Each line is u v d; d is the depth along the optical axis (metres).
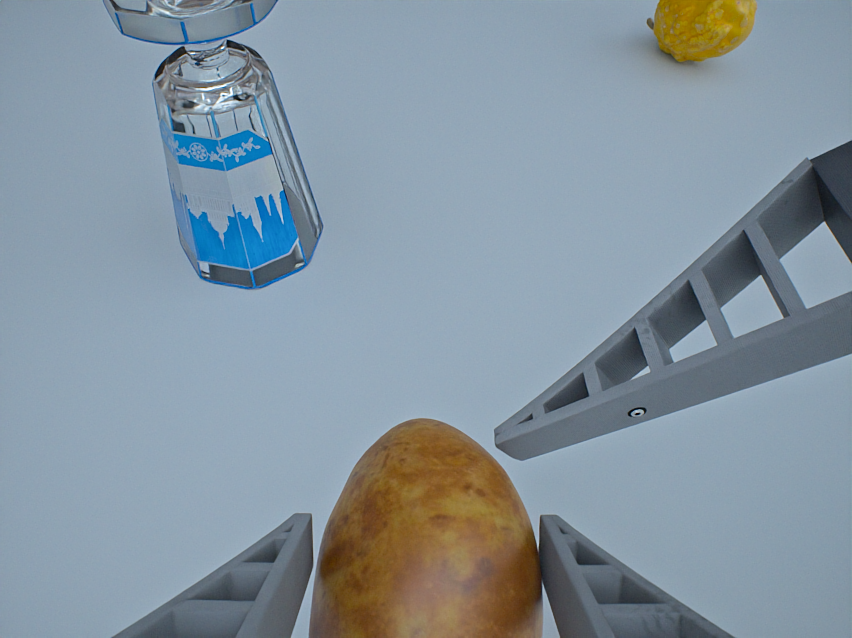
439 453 0.140
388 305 0.317
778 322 0.117
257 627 0.096
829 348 0.122
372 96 0.421
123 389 0.284
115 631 0.225
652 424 0.280
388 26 0.475
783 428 0.281
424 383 0.290
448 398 0.286
